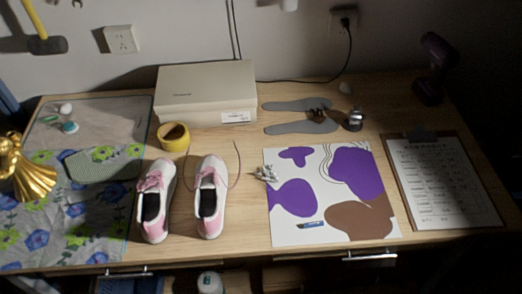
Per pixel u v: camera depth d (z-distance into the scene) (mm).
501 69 1363
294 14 1143
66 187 1021
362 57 1283
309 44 1229
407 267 1377
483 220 895
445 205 928
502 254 1514
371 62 1302
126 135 1149
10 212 973
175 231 917
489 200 931
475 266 1597
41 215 963
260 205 957
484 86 1422
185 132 1086
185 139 1082
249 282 1440
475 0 1145
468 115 1542
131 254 881
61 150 1116
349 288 1409
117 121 1193
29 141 1148
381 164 1031
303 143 1096
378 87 1252
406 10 1157
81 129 1175
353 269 1381
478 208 917
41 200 995
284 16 1146
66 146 1128
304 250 885
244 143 1106
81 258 877
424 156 1036
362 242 877
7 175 920
